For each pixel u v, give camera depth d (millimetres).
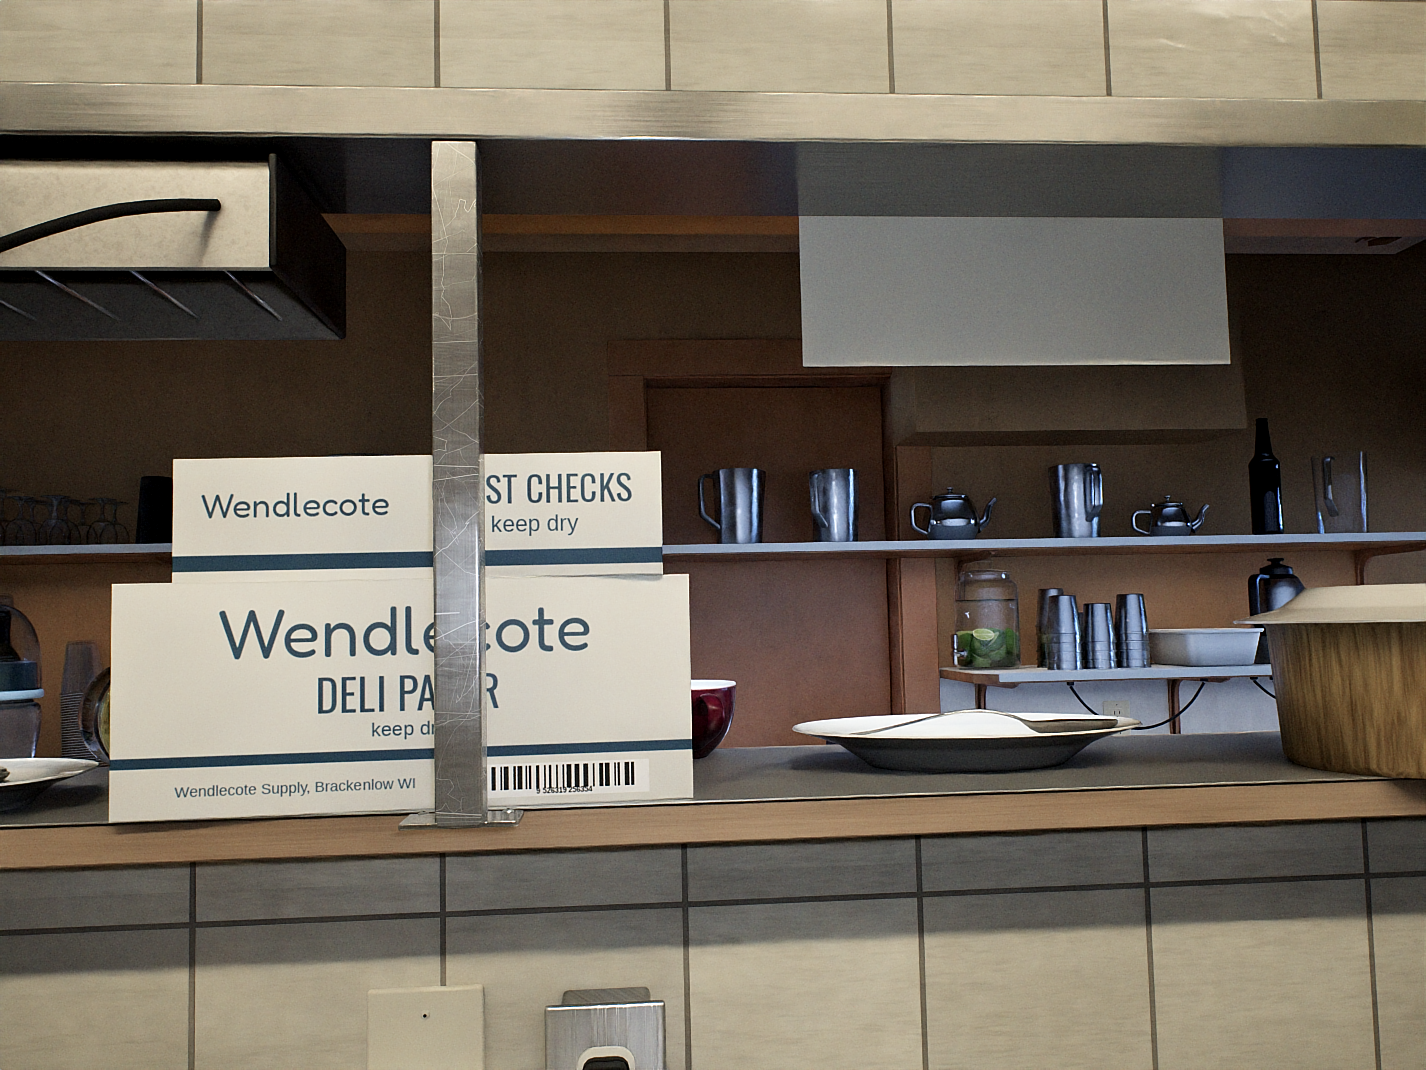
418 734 645
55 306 718
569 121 603
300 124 592
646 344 2846
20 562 2637
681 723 665
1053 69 776
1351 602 702
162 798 626
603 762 657
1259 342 2990
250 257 587
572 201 691
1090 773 728
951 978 728
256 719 635
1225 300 745
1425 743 668
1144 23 783
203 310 725
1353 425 2994
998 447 2916
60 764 753
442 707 579
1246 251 1227
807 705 2933
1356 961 749
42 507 2726
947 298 730
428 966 704
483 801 582
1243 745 861
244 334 726
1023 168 656
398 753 643
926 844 733
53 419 2743
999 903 734
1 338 715
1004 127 621
